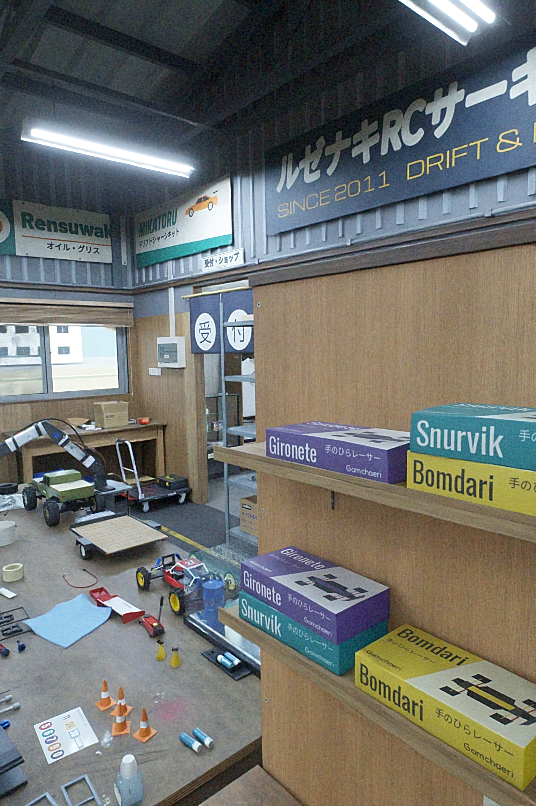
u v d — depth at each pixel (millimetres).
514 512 439
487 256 569
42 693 1138
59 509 2284
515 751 470
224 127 4127
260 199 3959
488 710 513
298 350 803
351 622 641
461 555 622
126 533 1954
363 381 712
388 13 2731
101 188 5310
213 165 4367
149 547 1966
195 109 4129
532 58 2400
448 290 606
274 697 921
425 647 621
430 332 629
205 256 4563
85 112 4578
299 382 807
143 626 1406
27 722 1050
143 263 5328
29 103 4406
